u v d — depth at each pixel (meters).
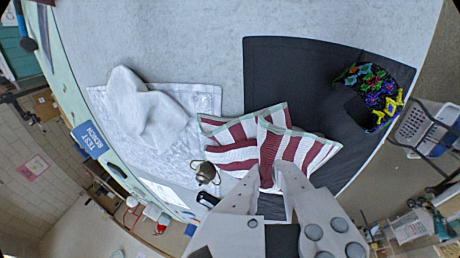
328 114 0.117
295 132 0.101
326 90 0.103
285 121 0.118
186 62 0.121
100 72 0.148
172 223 1.595
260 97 0.128
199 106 0.147
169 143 0.199
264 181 0.086
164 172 0.286
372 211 1.523
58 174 1.245
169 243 1.308
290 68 0.102
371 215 1.649
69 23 0.085
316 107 0.117
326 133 0.131
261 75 0.114
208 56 0.113
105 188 1.509
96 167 2.262
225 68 0.118
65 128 1.455
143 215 1.647
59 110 0.780
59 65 0.156
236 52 0.106
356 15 0.052
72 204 1.429
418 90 0.362
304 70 0.099
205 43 0.105
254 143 0.146
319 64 0.091
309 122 0.130
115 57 0.127
